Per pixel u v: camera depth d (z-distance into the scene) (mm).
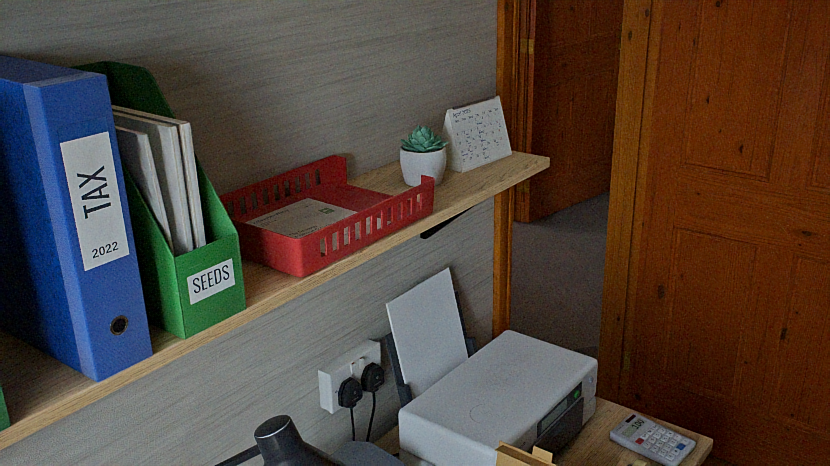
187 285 957
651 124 2581
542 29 4413
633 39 2572
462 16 1679
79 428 1170
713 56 2406
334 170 1447
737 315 2608
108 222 856
